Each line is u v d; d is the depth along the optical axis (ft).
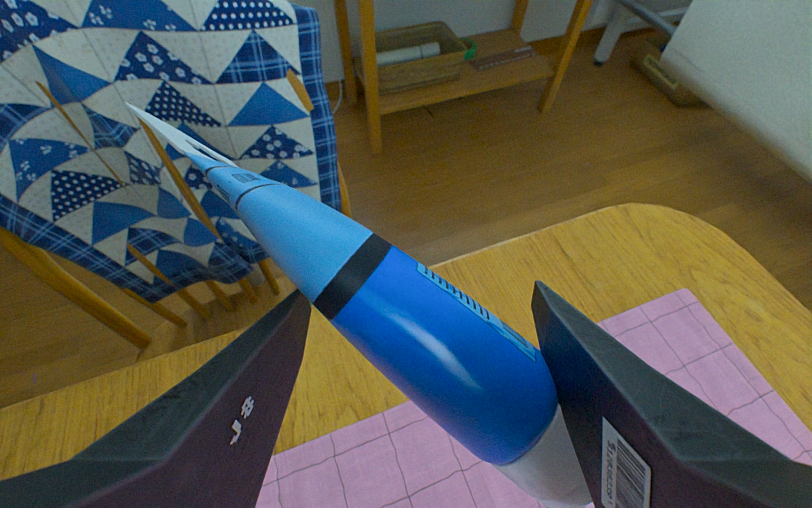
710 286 1.037
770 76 3.484
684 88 5.346
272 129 1.380
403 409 0.842
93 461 0.195
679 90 5.424
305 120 1.435
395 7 4.748
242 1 1.124
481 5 5.155
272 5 1.182
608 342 0.266
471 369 0.289
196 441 0.218
